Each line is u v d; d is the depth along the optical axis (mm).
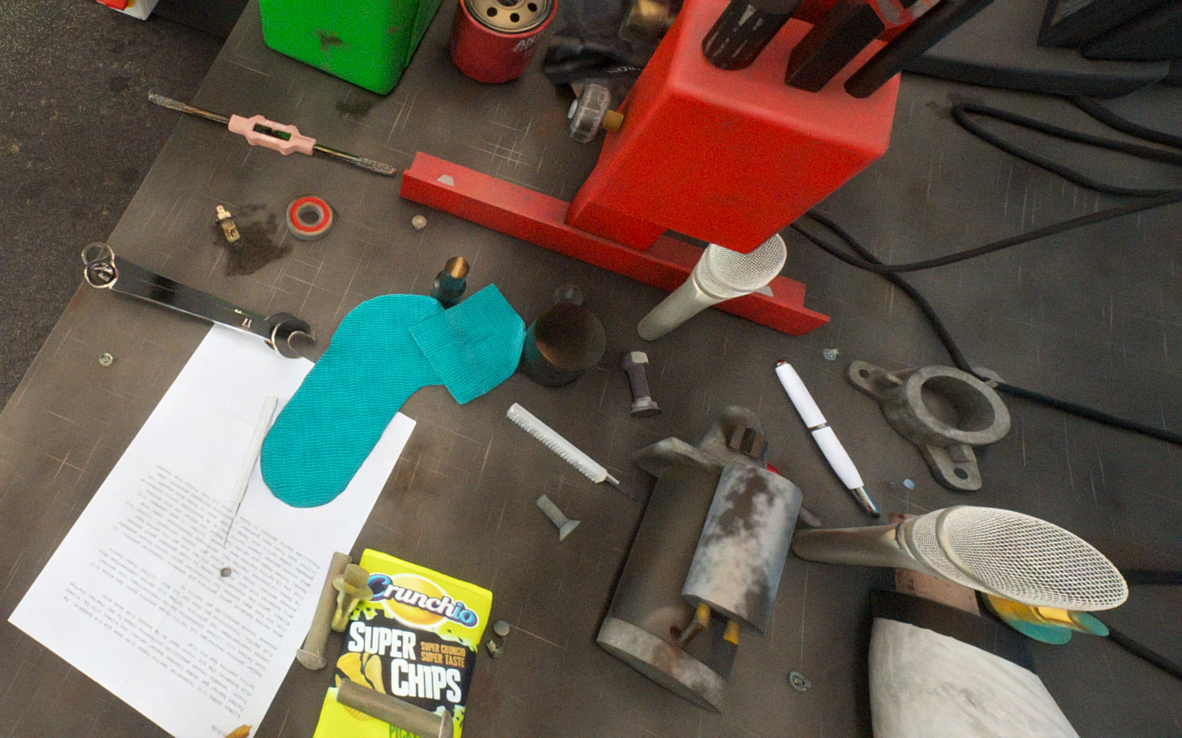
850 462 627
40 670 560
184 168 740
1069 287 714
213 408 642
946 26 327
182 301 655
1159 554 629
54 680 557
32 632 569
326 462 623
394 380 654
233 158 747
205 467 621
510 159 756
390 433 637
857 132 361
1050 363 684
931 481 638
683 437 645
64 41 1818
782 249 510
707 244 723
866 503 617
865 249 715
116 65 1795
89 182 1662
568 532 589
